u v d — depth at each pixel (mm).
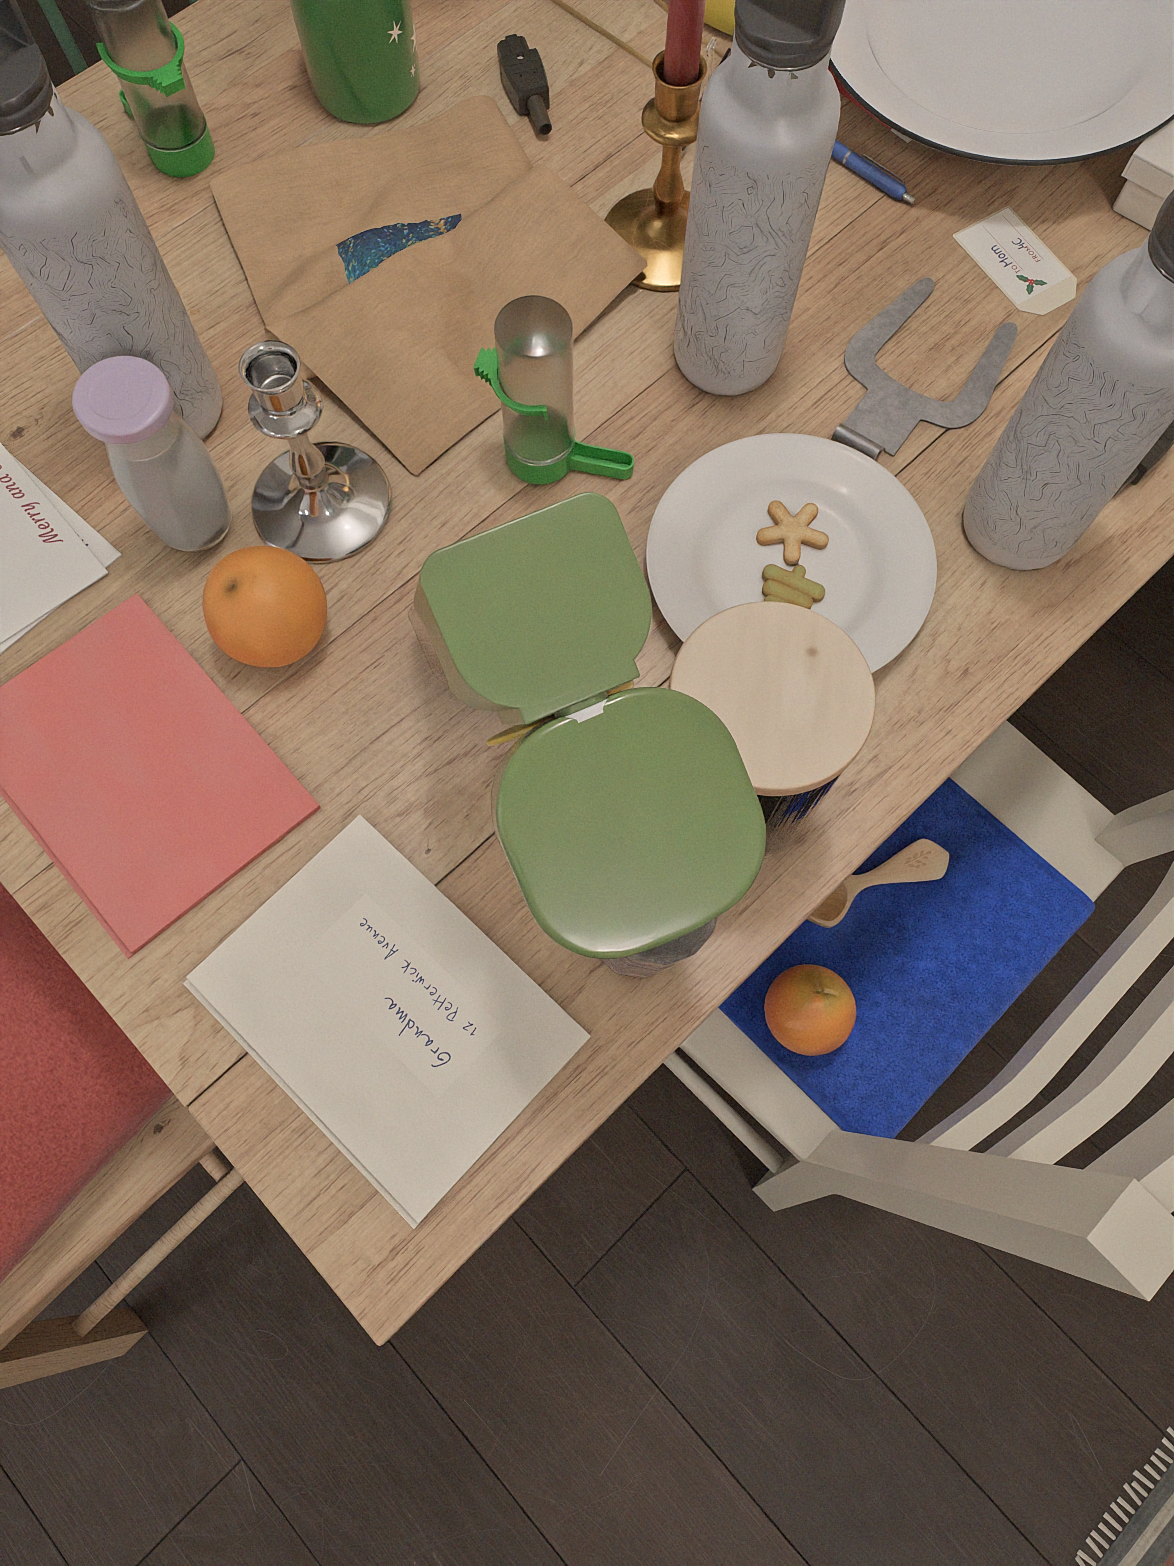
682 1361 1246
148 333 649
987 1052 1358
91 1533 1191
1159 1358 1254
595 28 868
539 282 767
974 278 796
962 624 708
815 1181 909
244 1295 1264
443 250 786
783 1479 1212
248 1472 1209
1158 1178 482
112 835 653
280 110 840
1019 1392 1241
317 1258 585
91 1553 1186
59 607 706
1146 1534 1196
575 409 758
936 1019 915
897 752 680
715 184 612
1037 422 613
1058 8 859
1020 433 632
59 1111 786
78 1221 864
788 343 777
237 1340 1250
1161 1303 1272
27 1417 1225
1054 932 939
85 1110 793
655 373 768
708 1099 1146
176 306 664
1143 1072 626
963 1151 645
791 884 652
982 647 703
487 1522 1196
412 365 743
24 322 776
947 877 955
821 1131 890
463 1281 1270
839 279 795
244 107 841
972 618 710
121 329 637
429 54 860
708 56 796
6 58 527
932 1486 1211
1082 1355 1254
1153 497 739
